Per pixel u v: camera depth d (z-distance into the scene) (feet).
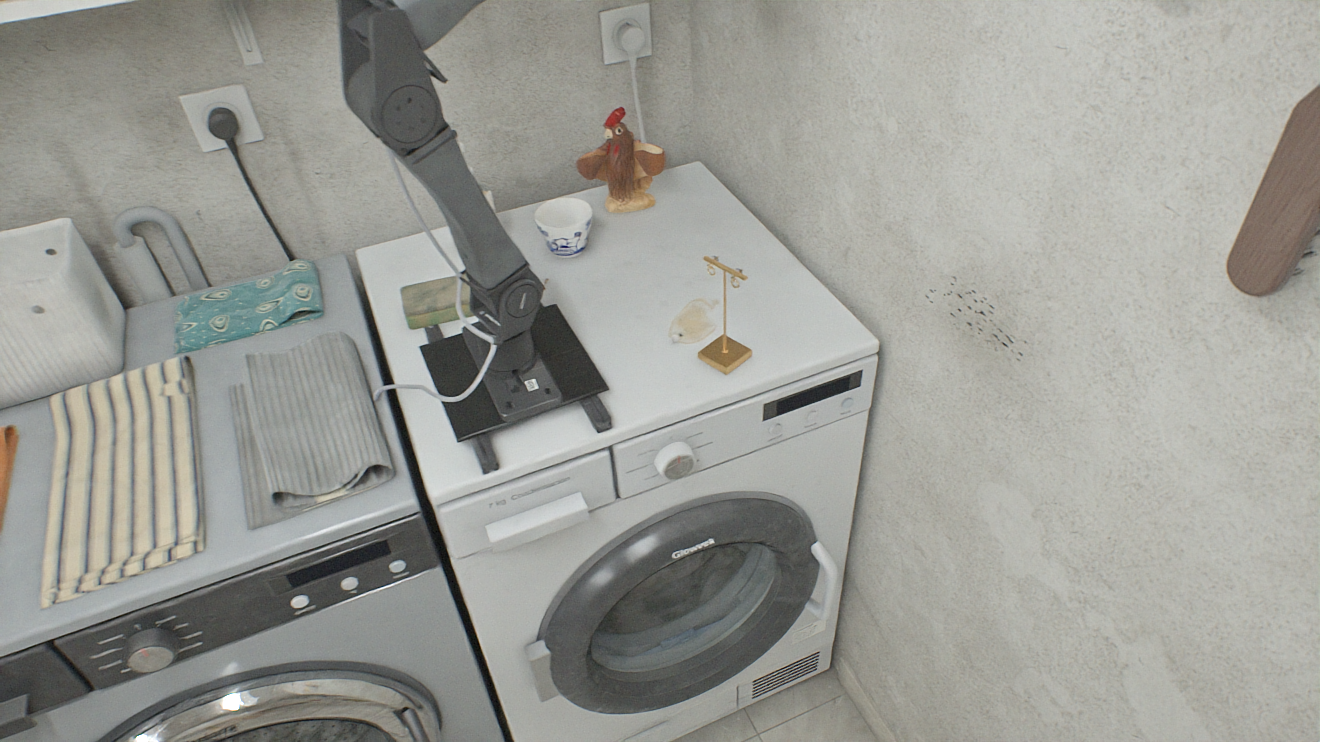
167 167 4.041
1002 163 2.790
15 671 2.877
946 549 3.846
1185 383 2.388
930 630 4.218
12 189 3.835
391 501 3.167
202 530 3.090
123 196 4.038
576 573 3.877
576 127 4.769
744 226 4.432
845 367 3.722
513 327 3.308
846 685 5.415
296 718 3.394
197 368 3.783
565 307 3.991
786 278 4.081
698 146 5.084
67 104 3.728
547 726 4.519
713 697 5.114
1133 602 2.841
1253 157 2.018
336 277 4.256
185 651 3.136
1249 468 2.281
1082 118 2.441
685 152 5.156
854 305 3.950
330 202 4.458
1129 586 2.836
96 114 3.794
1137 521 2.714
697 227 4.445
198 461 3.332
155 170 4.027
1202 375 2.329
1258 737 2.526
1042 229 2.714
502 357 3.402
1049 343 2.840
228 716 3.257
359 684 3.536
